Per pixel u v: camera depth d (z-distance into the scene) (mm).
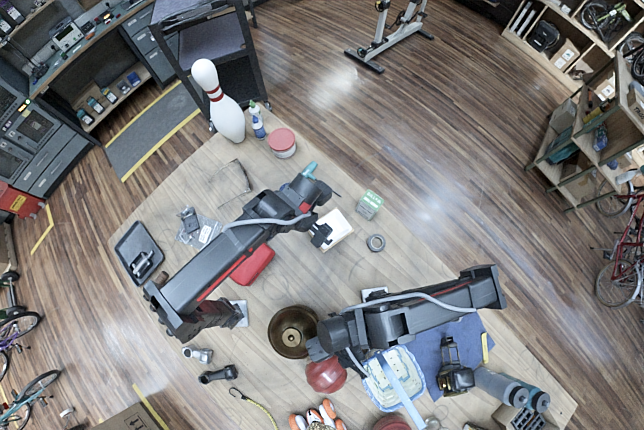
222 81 1859
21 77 1085
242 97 1791
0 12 686
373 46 2051
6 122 1041
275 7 2555
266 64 2171
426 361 653
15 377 1189
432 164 1815
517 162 1837
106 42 1606
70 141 1657
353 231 780
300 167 849
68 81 1543
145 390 1302
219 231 783
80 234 1656
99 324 1432
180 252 761
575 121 1304
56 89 1485
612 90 1726
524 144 1902
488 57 2293
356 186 827
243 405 616
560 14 1679
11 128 1095
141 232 780
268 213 379
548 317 1426
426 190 1748
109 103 1834
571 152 1401
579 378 1238
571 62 1977
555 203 1717
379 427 534
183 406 1285
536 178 1791
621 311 1372
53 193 1790
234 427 1256
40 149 1556
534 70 2287
